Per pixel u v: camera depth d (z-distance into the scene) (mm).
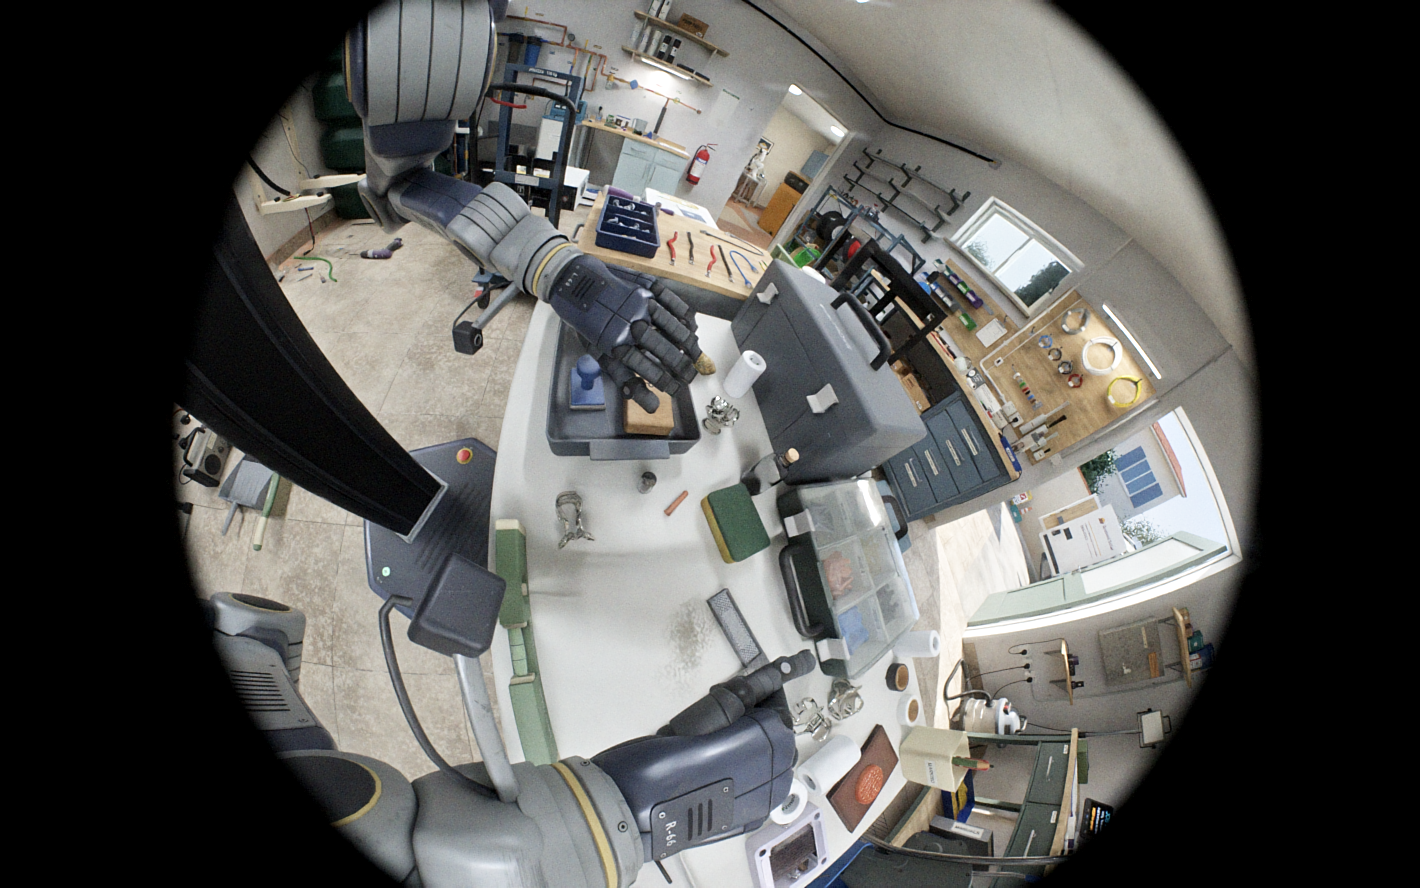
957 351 1755
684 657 239
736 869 108
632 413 327
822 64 1371
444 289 999
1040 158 739
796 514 359
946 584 1703
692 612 269
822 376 358
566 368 344
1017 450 1178
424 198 141
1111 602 656
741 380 439
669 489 334
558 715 160
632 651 222
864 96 1630
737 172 2435
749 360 421
